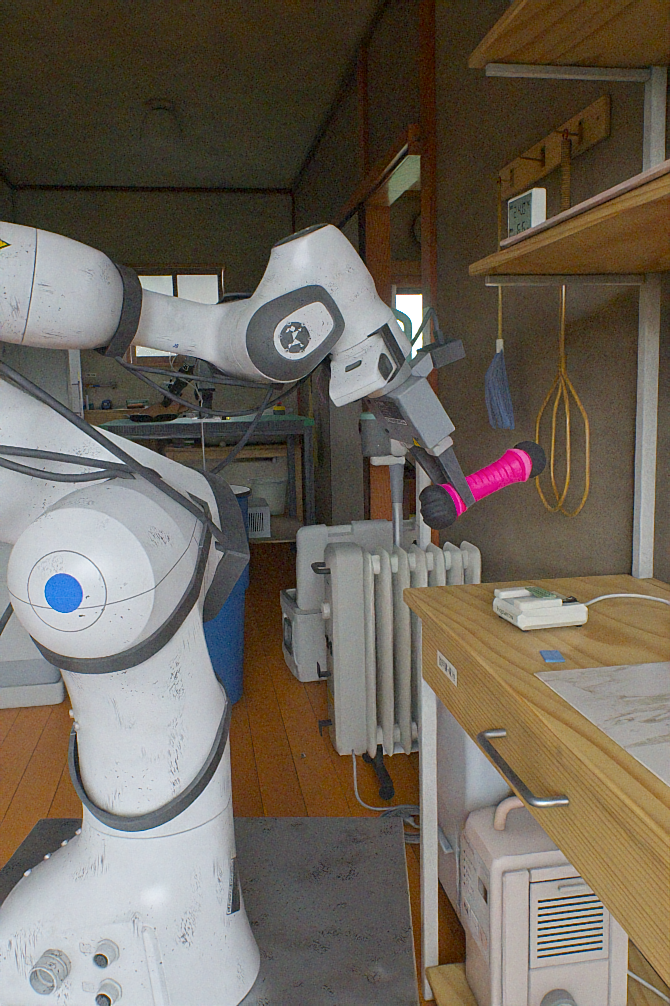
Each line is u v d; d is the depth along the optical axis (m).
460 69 2.209
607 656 0.959
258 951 0.655
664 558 1.342
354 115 3.598
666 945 0.622
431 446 0.947
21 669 2.740
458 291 2.312
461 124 2.222
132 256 5.609
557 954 1.186
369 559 2.007
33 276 0.749
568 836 0.785
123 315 0.833
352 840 0.820
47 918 0.584
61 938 0.578
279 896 0.732
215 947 0.596
